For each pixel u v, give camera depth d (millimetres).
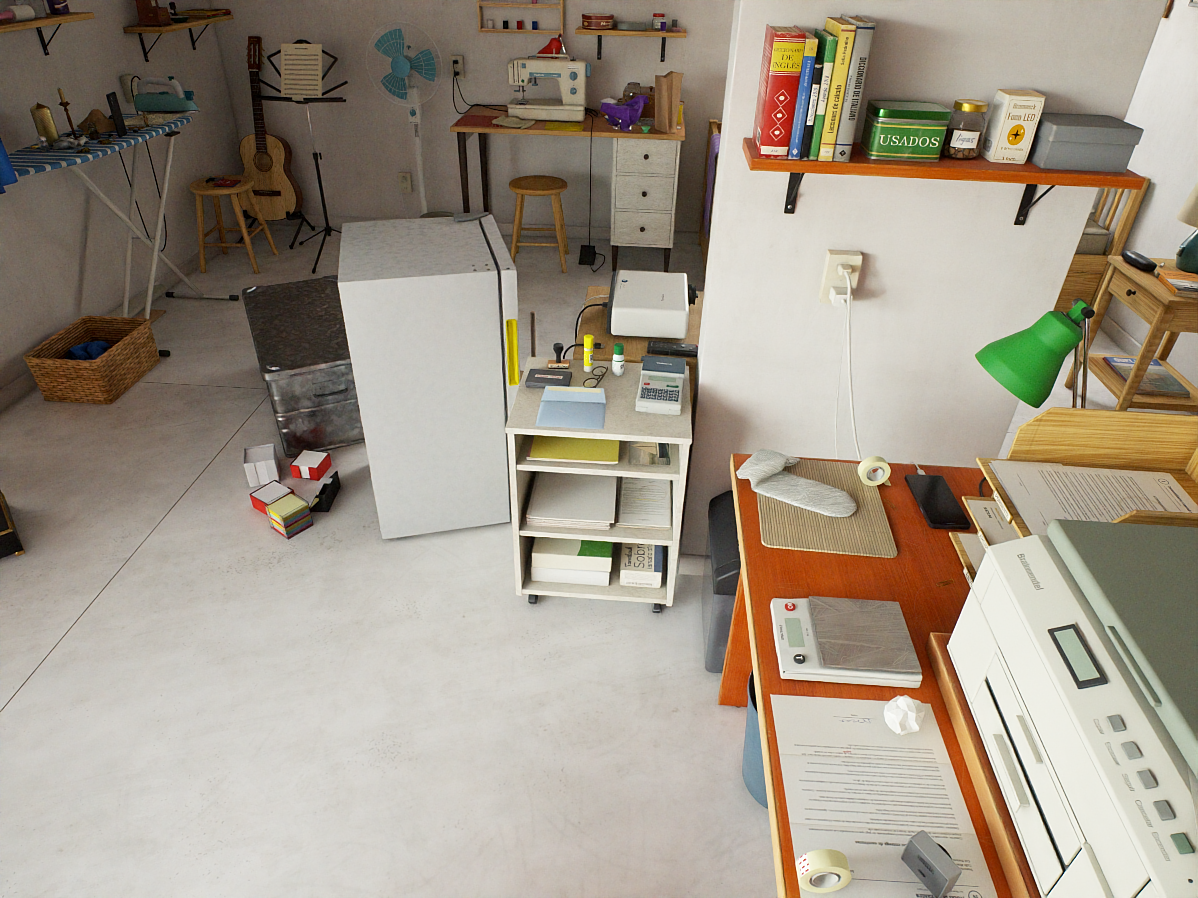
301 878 1544
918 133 1448
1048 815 787
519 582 2094
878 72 1525
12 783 1696
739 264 1771
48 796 1674
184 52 4017
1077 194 1623
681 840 1628
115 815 1643
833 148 1445
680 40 4134
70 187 3285
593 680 1974
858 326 1833
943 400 1925
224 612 2140
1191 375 3183
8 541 2271
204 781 1715
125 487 2601
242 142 4421
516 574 2078
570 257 4500
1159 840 642
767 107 1418
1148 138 3547
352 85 4395
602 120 4112
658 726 1863
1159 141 3467
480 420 2232
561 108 4005
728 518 1944
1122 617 792
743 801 1704
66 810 1648
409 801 1689
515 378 2193
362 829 1633
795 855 859
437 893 1527
